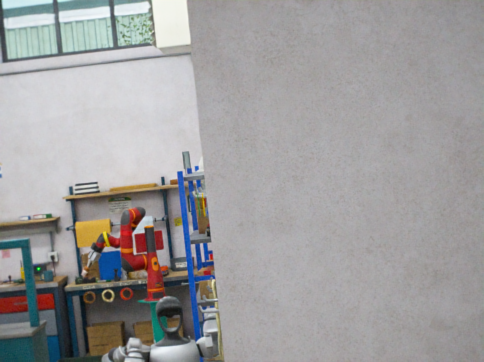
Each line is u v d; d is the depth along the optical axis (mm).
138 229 10577
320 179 2418
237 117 2416
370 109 2412
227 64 2412
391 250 2421
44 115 11028
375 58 2408
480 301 2422
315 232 2422
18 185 11054
